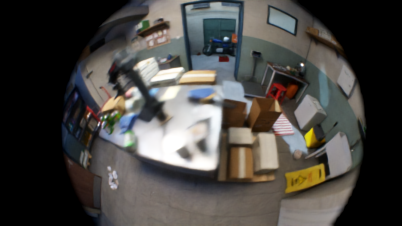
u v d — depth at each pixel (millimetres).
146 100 379
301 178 732
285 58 1423
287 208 633
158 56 1774
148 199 875
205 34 3213
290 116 1643
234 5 2407
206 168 374
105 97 1167
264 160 754
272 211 771
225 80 2325
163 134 465
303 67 1164
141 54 1604
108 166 1027
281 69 1401
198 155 406
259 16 756
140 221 628
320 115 961
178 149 313
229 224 747
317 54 664
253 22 939
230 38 3297
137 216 667
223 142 1225
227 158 1108
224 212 847
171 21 986
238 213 827
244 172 795
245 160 858
